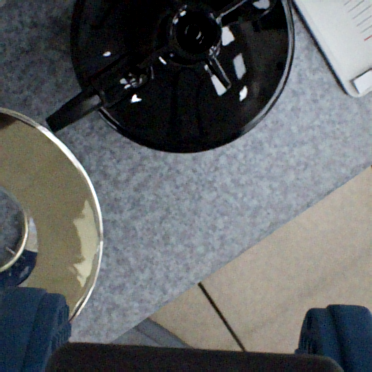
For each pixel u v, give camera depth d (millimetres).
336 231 1450
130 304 528
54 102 516
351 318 168
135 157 521
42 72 515
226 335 1453
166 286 528
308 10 513
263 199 527
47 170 493
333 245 1451
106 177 521
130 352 105
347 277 1457
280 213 529
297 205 530
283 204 528
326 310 173
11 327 159
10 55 513
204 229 527
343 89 525
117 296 527
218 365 103
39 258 508
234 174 525
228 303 1449
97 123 519
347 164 529
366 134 528
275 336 1458
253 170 526
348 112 526
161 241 526
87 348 105
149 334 1237
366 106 527
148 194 523
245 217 528
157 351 105
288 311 1456
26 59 513
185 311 1446
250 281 1448
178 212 525
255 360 104
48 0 512
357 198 1447
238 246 530
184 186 524
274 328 1456
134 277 527
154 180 523
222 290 1447
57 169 488
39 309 166
